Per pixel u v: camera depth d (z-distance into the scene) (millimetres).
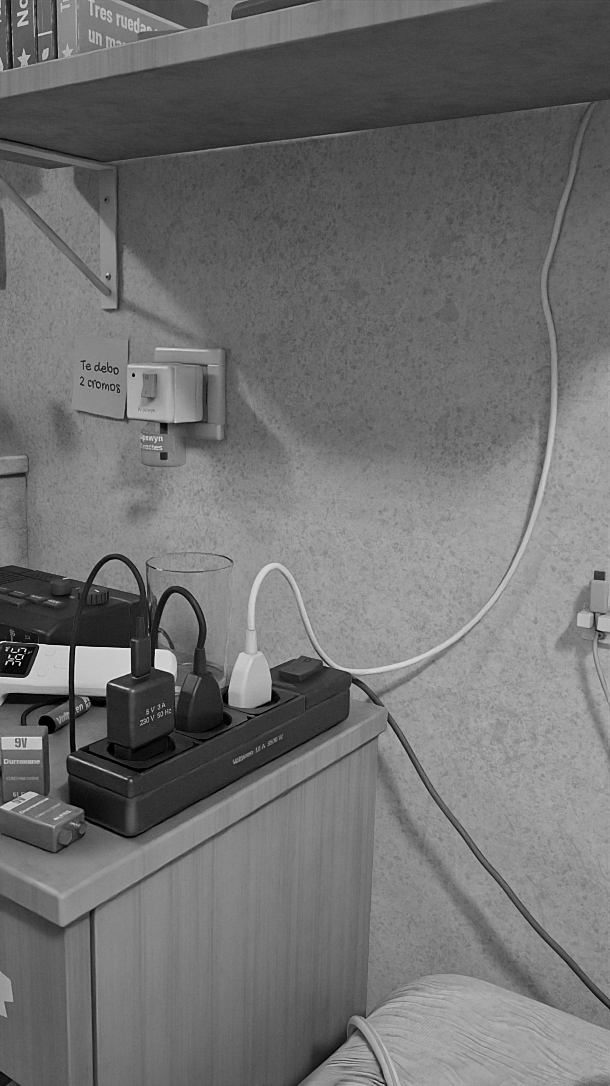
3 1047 562
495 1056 598
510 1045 608
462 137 690
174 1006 593
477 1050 604
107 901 529
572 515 686
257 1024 676
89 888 504
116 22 675
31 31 672
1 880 517
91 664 731
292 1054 724
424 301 727
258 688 655
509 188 675
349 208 752
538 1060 595
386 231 737
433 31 490
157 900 565
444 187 704
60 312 963
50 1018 529
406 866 819
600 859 714
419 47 517
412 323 736
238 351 839
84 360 952
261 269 811
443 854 795
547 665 715
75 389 966
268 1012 686
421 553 763
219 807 589
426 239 718
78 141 786
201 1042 623
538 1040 612
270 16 521
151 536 937
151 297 888
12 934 538
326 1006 757
